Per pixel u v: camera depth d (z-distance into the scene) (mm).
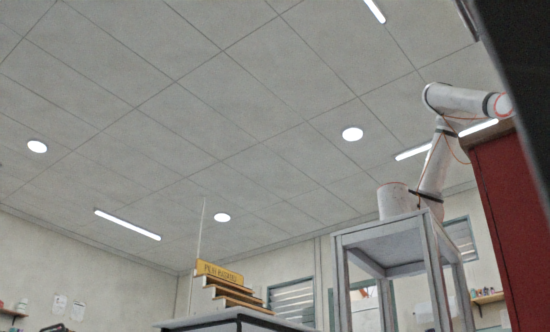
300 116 4398
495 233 910
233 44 3613
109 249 7265
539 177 93
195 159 5034
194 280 2208
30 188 5625
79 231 6754
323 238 6579
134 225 6481
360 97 4154
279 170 5229
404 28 3459
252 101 4204
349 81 3974
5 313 5559
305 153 4933
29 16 3314
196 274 2251
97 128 4552
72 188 5611
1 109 4265
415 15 3349
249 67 3831
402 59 3742
